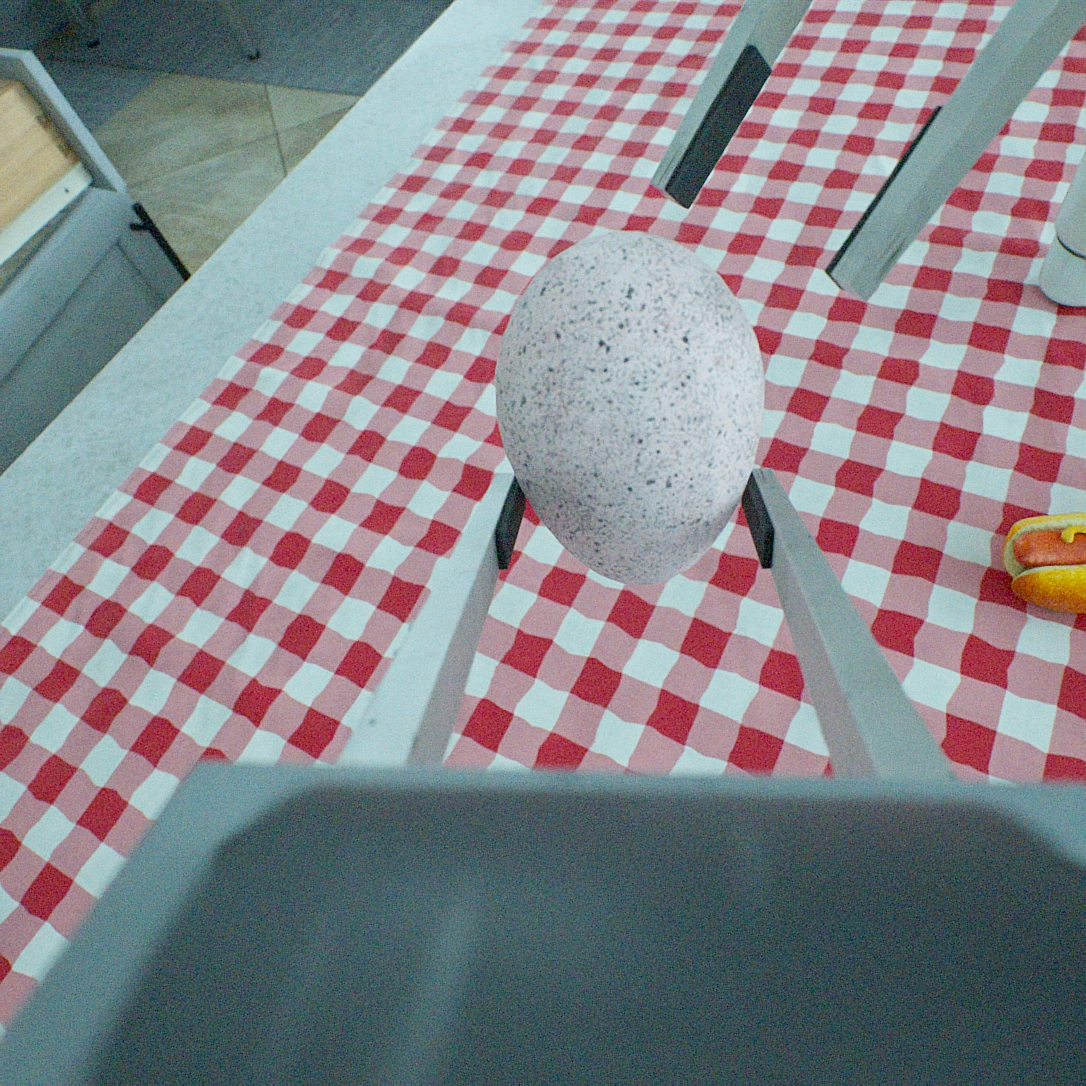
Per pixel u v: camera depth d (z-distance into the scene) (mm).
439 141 770
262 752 462
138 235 940
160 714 488
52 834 459
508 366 155
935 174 131
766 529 150
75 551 572
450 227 694
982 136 132
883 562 454
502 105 784
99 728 490
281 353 646
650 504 150
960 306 544
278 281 699
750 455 158
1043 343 516
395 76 854
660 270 143
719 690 433
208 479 586
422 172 747
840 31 746
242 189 2122
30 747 492
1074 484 459
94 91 2592
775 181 649
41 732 496
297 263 708
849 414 513
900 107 670
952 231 580
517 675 459
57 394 873
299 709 470
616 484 148
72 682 512
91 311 897
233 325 678
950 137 129
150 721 486
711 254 617
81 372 898
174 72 2560
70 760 482
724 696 430
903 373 520
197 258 1990
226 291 705
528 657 463
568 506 156
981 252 564
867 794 59
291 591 519
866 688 101
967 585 437
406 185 741
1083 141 609
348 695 471
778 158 664
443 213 707
